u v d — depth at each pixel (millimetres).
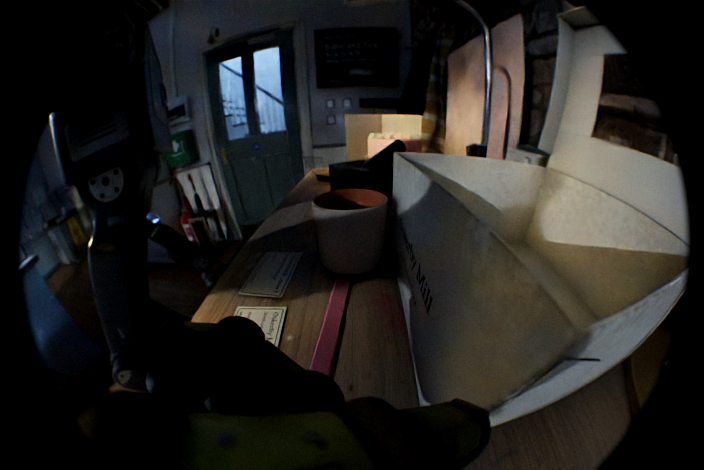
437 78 726
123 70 99
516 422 80
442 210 87
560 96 148
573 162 159
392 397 113
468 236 64
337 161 1692
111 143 141
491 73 212
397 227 213
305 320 175
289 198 480
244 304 190
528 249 245
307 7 970
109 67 70
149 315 387
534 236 242
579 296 154
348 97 1434
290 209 414
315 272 234
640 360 57
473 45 375
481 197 235
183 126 1441
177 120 1334
